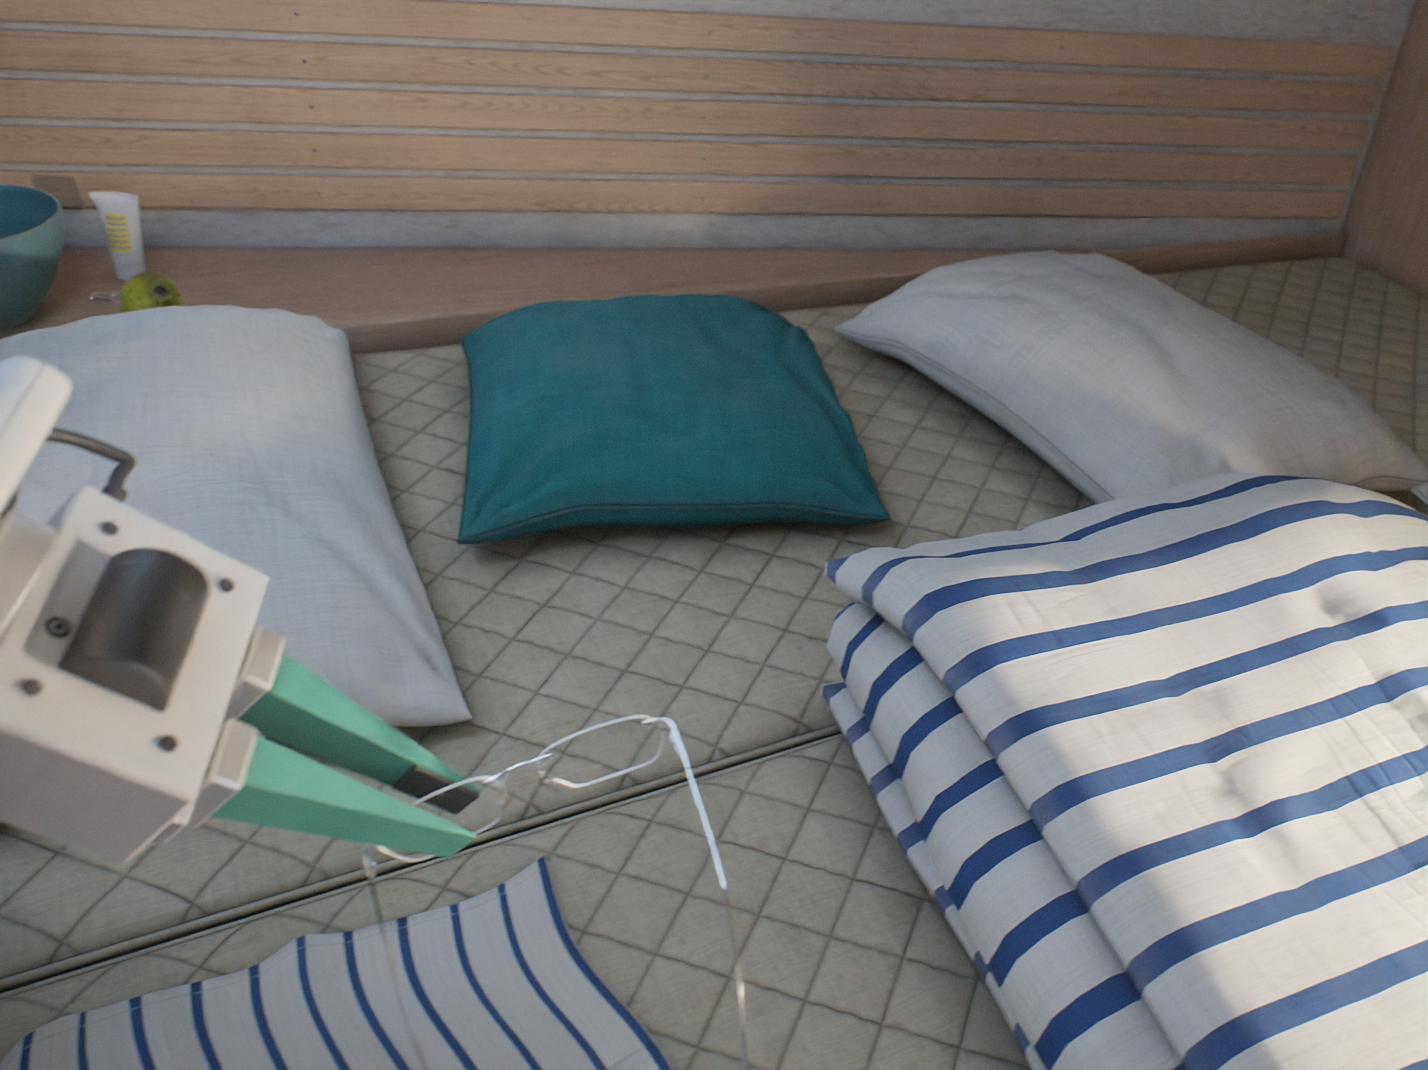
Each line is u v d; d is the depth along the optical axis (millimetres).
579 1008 739
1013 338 1311
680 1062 724
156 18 1459
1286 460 1192
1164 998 597
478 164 1631
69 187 1532
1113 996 625
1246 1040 570
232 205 1587
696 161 1696
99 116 1499
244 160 1562
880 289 1672
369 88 1559
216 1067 688
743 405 1170
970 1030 760
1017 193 1832
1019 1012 657
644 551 1136
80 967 760
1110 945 642
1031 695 741
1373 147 1929
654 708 968
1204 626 806
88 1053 686
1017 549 869
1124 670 764
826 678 1019
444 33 1539
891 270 1765
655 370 1181
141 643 426
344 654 875
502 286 1597
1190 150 1870
